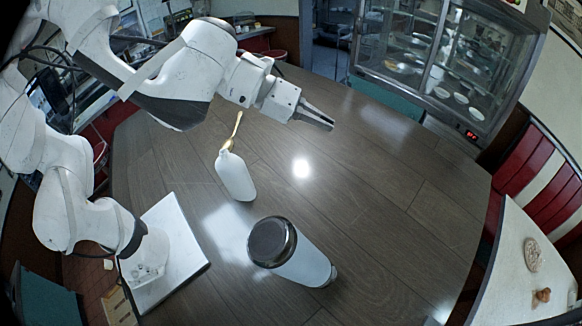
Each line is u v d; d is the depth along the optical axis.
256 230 0.260
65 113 1.309
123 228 0.280
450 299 0.346
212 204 0.541
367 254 0.450
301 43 1.839
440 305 0.342
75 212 0.149
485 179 0.585
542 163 0.582
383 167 0.626
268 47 2.240
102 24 0.082
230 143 0.682
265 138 0.717
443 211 0.513
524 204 0.770
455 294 0.352
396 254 0.444
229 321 0.343
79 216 0.158
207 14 2.708
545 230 0.619
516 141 0.739
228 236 0.481
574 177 0.356
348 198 0.554
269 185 0.585
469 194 0.546
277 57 1.798
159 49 2.207
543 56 0.348
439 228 0.479
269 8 1.785
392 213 0.519
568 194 0.413
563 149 0.433
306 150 0.675
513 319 0.274
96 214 0.205
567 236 0.414
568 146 0.399
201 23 0.181
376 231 0.488
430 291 0.371
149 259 0.345
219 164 0.423
